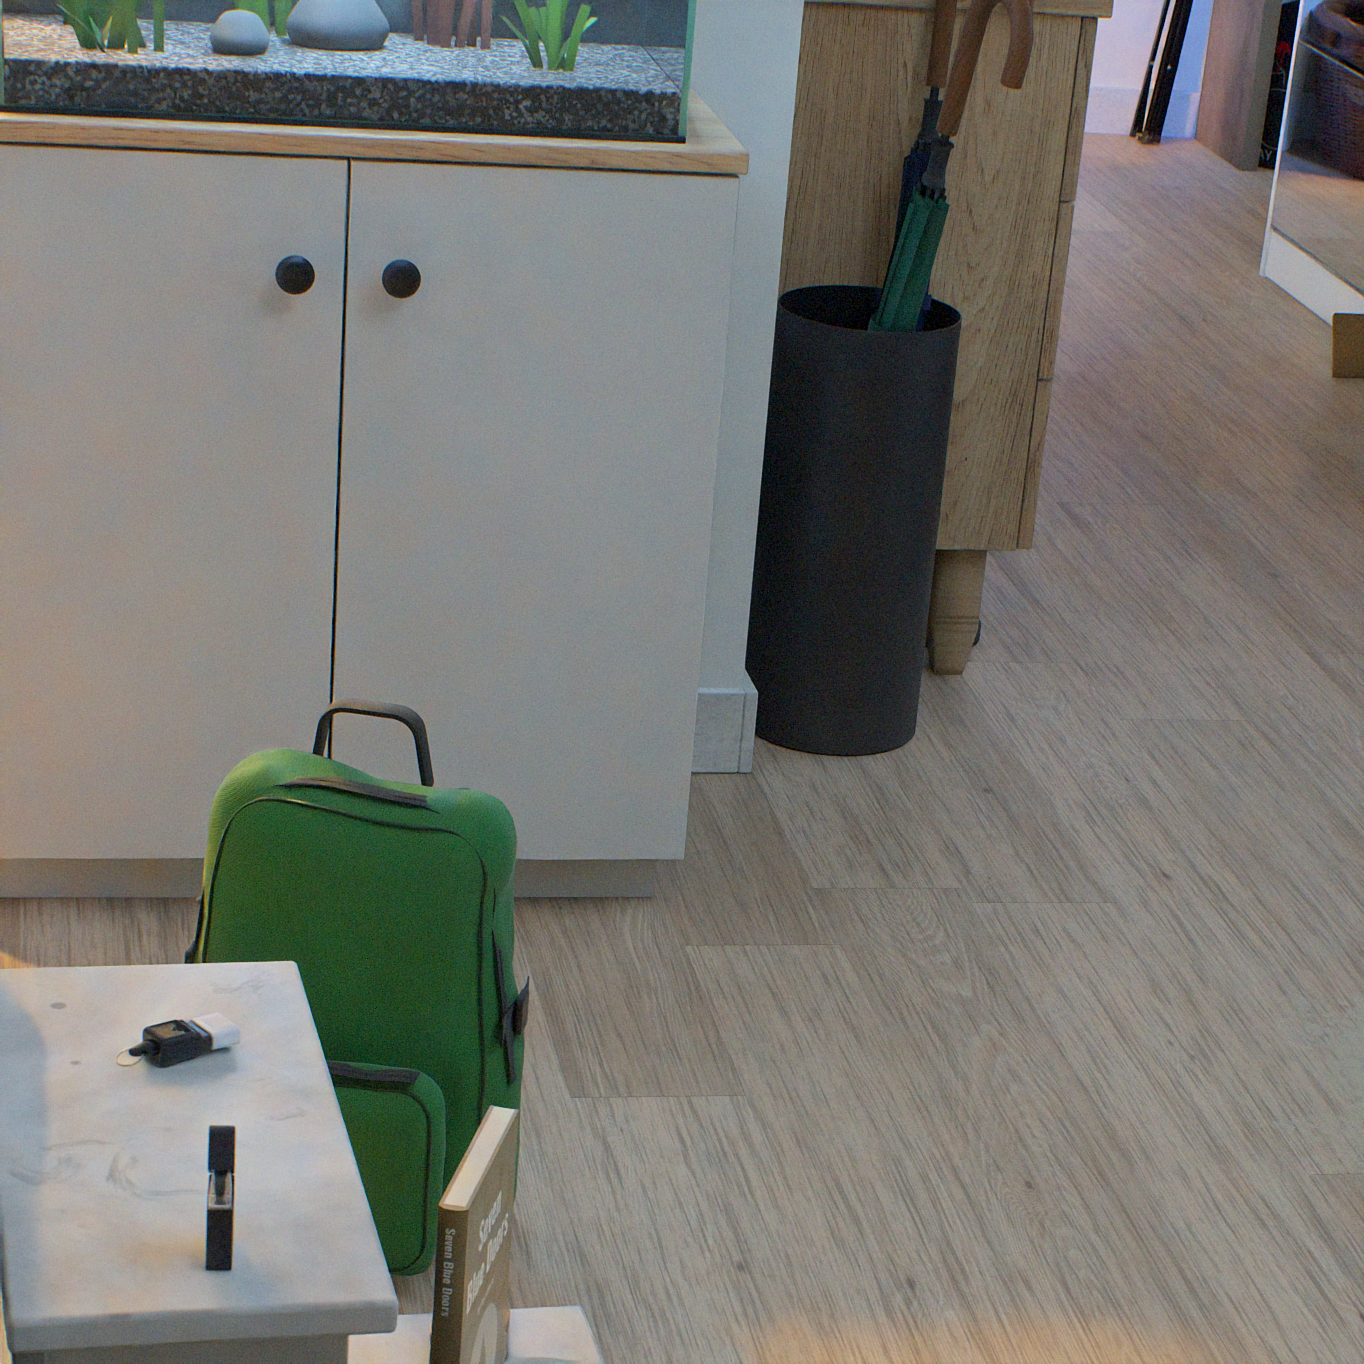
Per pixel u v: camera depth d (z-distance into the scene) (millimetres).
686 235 3062
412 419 3089
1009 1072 3116
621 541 3179
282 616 3148
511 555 3164
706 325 3103
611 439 3133
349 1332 1690
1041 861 3574
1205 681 4128
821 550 3694
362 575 3145
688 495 3172
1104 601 4372
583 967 3241
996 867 3548
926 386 3635
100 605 3109
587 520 3163
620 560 3187
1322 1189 2961
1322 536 4711
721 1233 2800
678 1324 2664
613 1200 2835
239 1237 1732
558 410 3111
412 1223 2614
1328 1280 2816
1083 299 5844
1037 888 3508
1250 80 6897
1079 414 5174
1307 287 5916
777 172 3453
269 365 3042
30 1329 1645
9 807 3179
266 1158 1809
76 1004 1954
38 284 2971
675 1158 2911
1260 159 7006
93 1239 1717
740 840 3555
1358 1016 3290
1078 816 3697
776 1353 2637
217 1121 1841
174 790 3203
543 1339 2147
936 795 3716
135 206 2957
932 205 3520
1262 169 6999
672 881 3443
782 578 3733
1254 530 4709
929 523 3727
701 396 3132
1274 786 3829
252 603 3137
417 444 3100
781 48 3398
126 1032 1928
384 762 3231
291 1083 1889
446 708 3219
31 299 2975
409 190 2997
